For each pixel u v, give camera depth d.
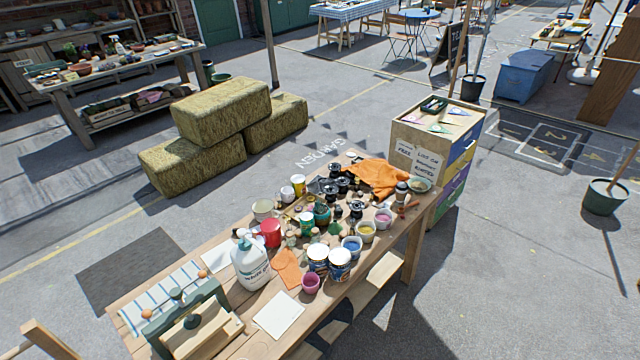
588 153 3.284
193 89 4.499
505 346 1.844
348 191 1.732
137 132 4.003
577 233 2.472
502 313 1.998
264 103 3.318
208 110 2.835
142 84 5.271
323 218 1.484
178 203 2.926
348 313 1.838
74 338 1.980
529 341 1.861
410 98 4.462
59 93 3.283
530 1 9.127
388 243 1.442
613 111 3.549
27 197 3.080
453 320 1.976
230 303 1.241
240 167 3.330
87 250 2.531
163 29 6.018
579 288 2.111
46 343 0.965
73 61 3.700
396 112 4.152
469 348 1.844
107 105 3.920
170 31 5.905
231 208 2.846
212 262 1.391
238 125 3.146
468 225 2.580
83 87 4.993
